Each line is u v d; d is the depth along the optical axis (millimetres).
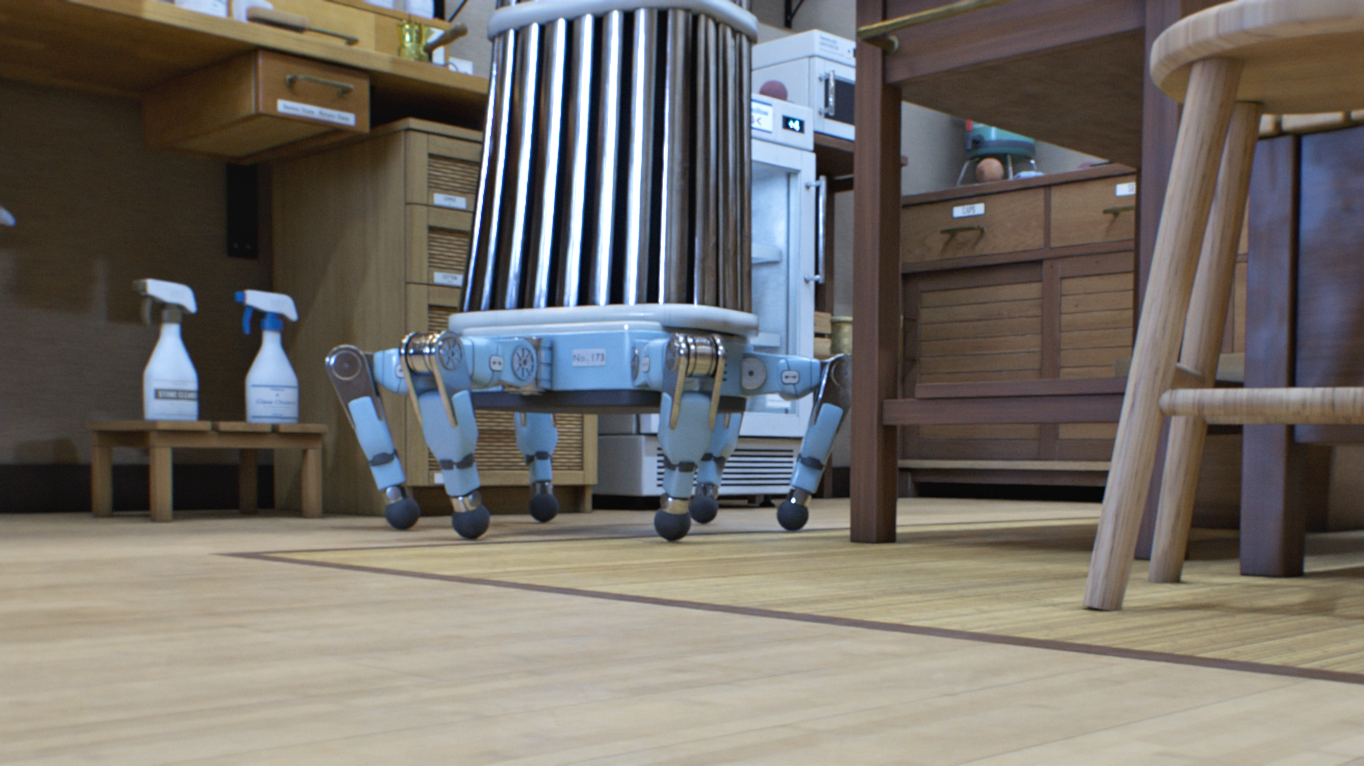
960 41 1743
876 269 1831
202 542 1743
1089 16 1622
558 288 1959
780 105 3078
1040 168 4283
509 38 1988
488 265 2018
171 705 617
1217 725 593
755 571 1381
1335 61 1063
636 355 1860
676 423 1771
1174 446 1262
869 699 649
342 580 1236
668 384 1771
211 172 2720
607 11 1907
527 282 1984
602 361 1893
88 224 2565
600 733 563
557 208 1982
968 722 594
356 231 2558
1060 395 1665
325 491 2656
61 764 498
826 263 3883
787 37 3571
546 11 1944
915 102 1916
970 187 3904
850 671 734
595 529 2145
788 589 1191
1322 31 993
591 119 1951
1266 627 951
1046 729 581
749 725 583
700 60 1911
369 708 614
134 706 613
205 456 2733
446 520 2395
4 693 643
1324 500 2260
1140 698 659
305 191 2675
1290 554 1362
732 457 3045
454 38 2555
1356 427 1313
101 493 2376
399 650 797
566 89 1968
